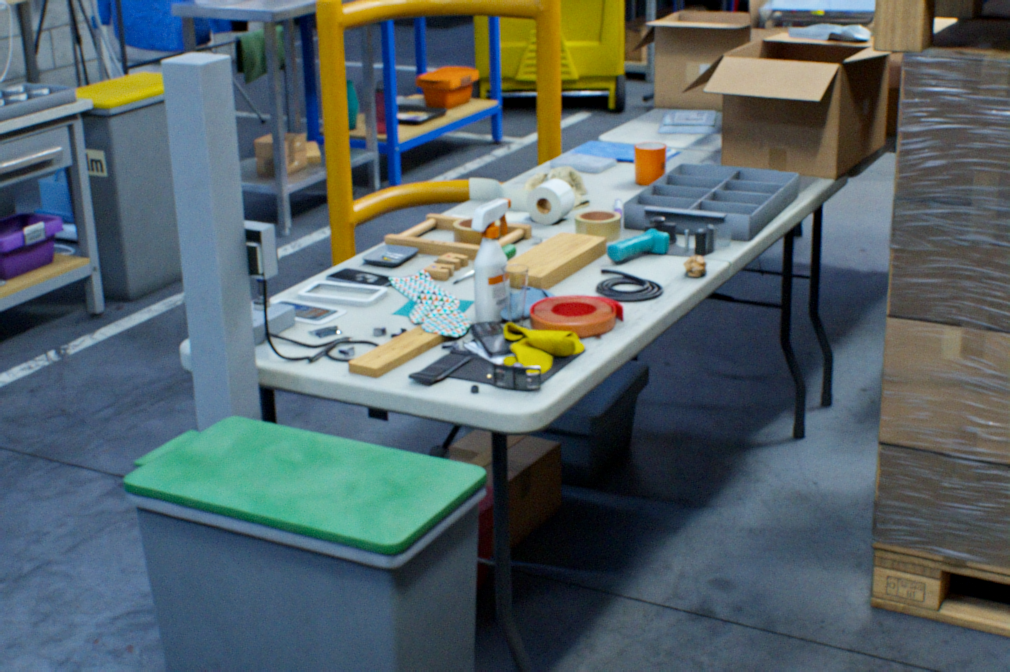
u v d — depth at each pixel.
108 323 5.211
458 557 2.335
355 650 2.250
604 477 3.977
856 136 3.956
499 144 7.582
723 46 4.580
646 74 8.970
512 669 3.135
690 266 3.128
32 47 7.493
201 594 2.368
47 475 4.074
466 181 5.292
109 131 5.176
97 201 5.314
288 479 2.319
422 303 3.016
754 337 4.925
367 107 6.566
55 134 4.959
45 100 4.879
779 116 3.881
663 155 3.825
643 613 3.330
